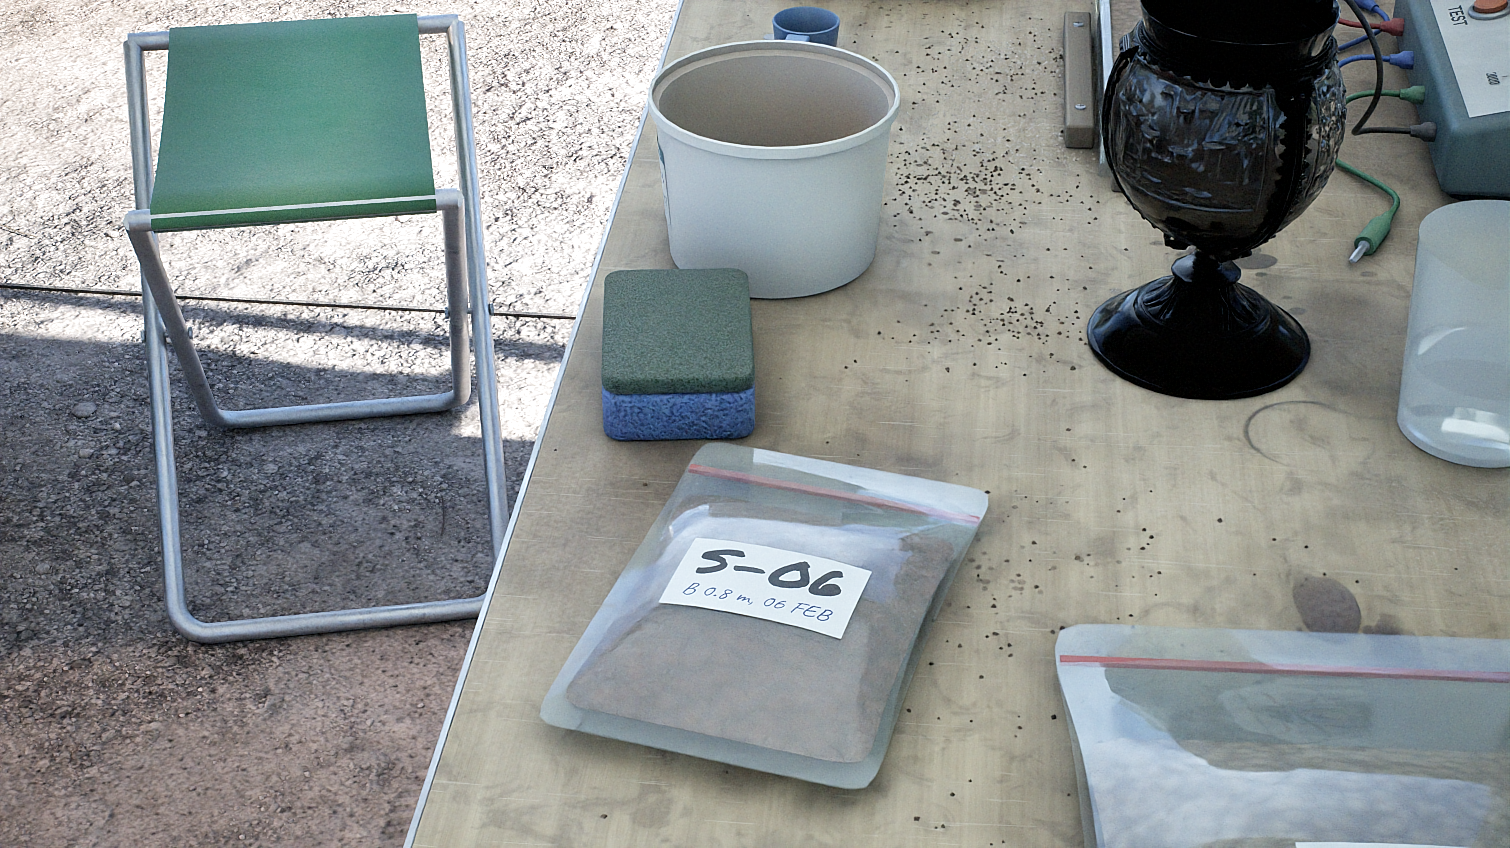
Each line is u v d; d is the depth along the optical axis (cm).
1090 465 99.5
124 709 209.2
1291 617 90.8
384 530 231.9
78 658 215.2
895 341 107.8
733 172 106.8
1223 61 96.3
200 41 220.5
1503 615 91.0
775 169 106.3
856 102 114.3
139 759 203.7
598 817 81.4
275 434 246.0
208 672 213.5
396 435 245.9
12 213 286.2
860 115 114.3
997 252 114.8
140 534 231.2
